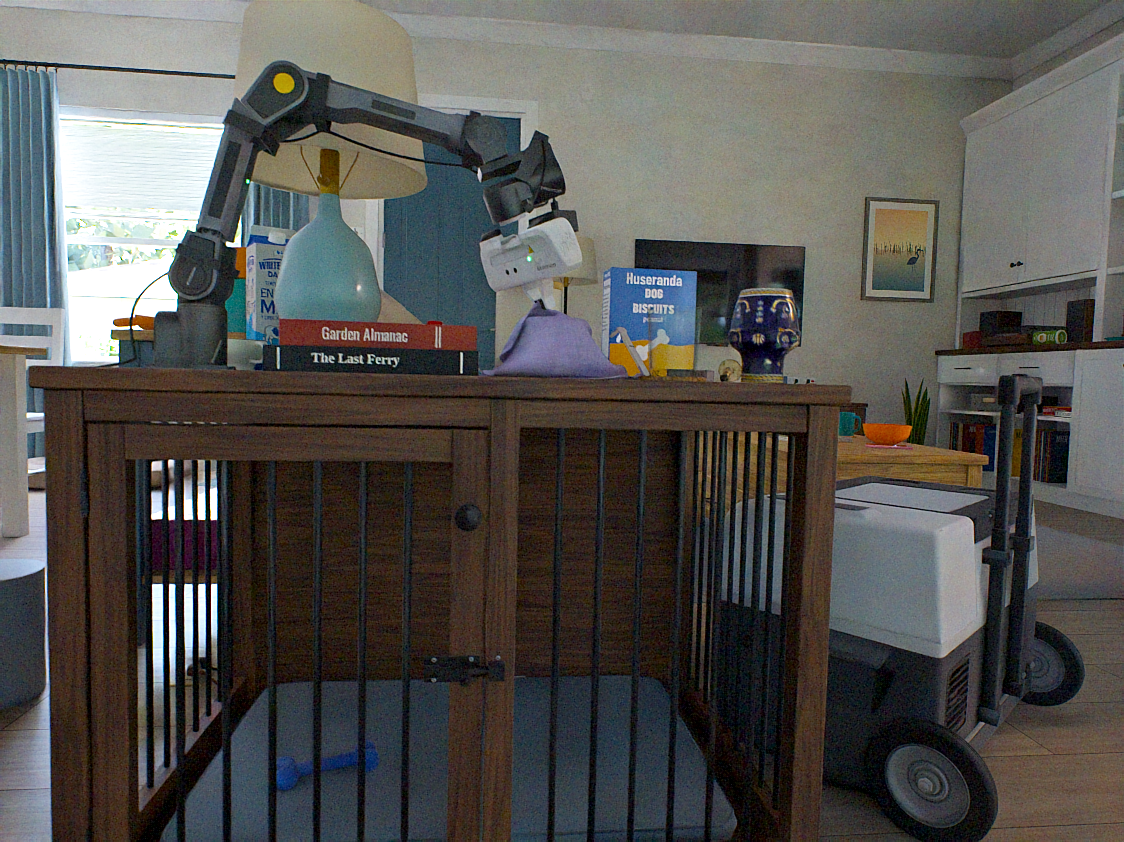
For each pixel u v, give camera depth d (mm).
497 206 1024
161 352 959
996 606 1207
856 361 5224
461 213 4876
